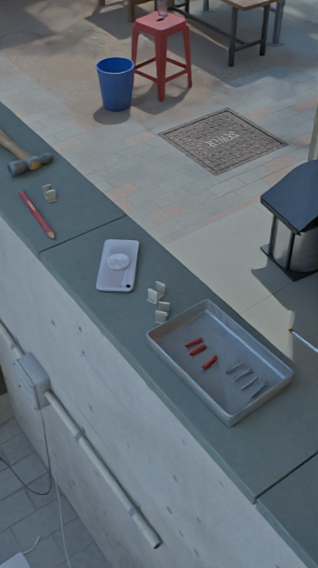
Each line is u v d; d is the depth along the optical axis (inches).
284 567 36.00
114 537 69.98
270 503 32.41
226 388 37.59
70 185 53.23
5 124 60.75
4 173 54.62
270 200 112.18
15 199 51.84
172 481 46.18
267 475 33.56
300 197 109.63
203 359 39.22
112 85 156.16
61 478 82.26
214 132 153.88
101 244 47.56
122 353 40.57
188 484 43.64
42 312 57.35
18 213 50.45
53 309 54.01
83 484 72.39
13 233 54.89
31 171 54.81
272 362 38.53
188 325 41.31
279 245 115.50
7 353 78.79
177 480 45.19
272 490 32.93
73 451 69.81
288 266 115.65
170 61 172.06
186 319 41.45
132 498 57.21
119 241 47.34
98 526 74.84
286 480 33.34
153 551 58.52
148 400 43.57
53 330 56.69
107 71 161.90
